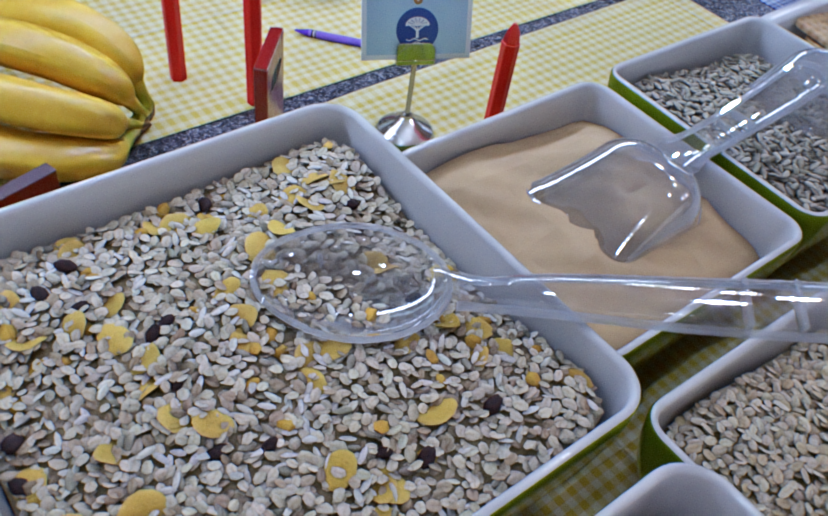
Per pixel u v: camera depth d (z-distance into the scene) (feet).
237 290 1.278
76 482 1.073
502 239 1.638
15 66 1.854
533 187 1.731
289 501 1.070
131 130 2.020
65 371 1.173
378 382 1.213
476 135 1.788
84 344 1.206
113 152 1.917
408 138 2.127
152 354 1.195
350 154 1.567
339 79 2.338
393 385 1.209
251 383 1.178
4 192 1.459
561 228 1.645
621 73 2.030
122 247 1.370
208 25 2.460
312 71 2.351
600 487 1.526
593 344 1.254
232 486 1.091
